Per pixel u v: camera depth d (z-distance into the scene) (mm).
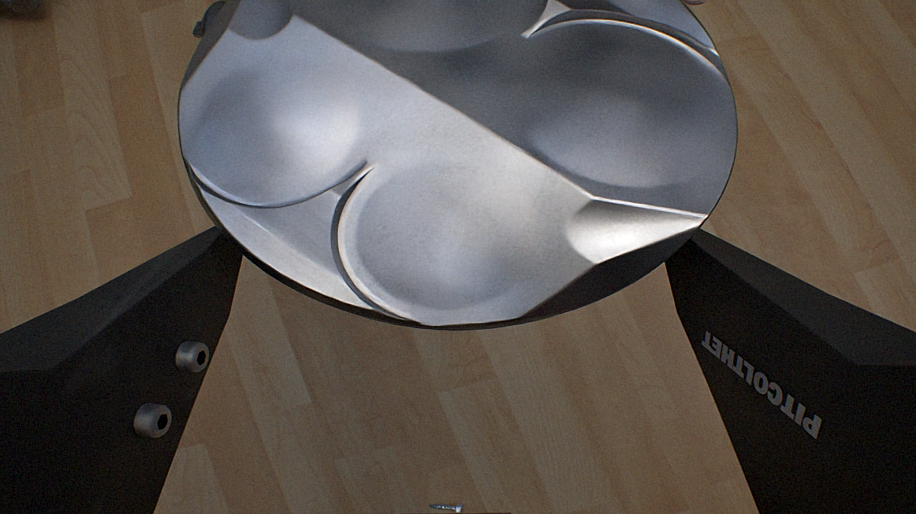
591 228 98
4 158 368
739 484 302
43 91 380
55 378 74
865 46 364
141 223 352
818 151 347
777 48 365
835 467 79
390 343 328
